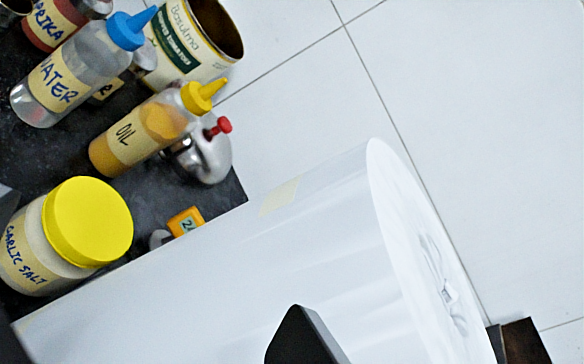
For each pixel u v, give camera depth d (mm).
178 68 737
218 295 235
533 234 742
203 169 741
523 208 742
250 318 219
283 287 215
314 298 205
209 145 752
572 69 691
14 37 550
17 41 552
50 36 564
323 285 205
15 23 493
